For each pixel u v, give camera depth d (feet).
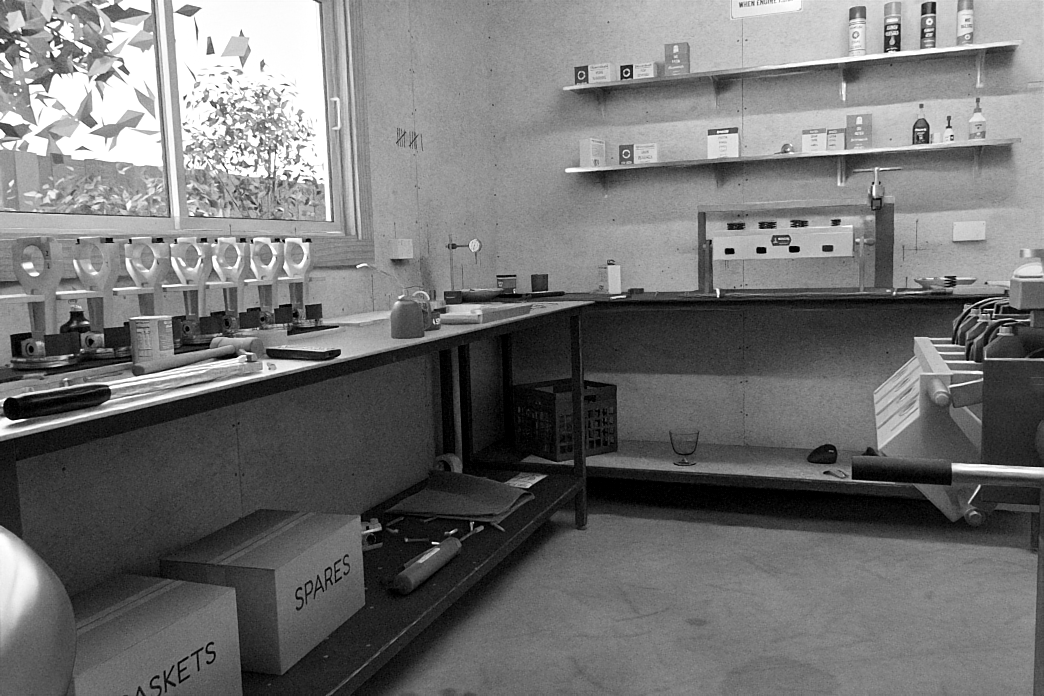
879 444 4.570
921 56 11.519
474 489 10.706
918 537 10.960
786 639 8.256
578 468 11.573
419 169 11.847
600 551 10.826
